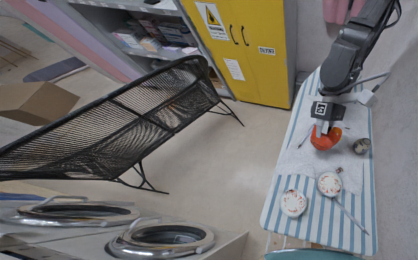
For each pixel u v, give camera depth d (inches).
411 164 13.21
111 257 18.91
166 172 51.39
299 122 19.52
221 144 57.33
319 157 17.04
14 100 53.46
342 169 16.26
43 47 88.19
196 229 33.84
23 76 74.97
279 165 16.45
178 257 23.01
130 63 57.95
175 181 49.90
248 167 52.84
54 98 60.26
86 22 45.56
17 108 51.59
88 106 23.07
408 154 13.86
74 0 39.24
